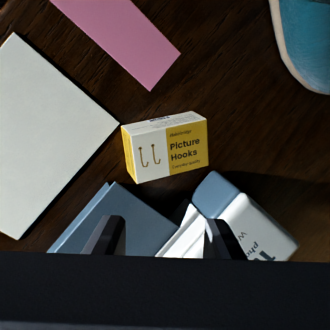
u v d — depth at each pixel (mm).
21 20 251
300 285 67
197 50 305
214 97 328
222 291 64
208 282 67
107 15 269
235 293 64
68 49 269
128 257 75
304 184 414
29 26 254
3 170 285
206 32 302
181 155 304
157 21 284
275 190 401
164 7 282
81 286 65
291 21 294
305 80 337
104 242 110
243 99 340
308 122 380
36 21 255
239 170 372
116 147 314
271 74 340
